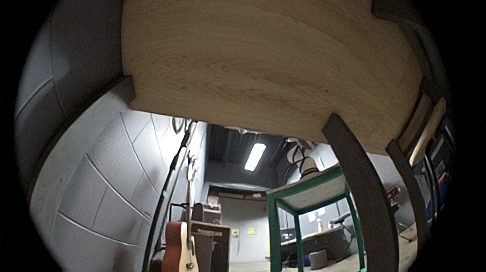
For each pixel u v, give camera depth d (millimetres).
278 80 365
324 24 239
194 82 380
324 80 347
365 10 157
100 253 174
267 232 6243
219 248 1417
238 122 468
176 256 494
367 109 385
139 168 573
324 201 730
